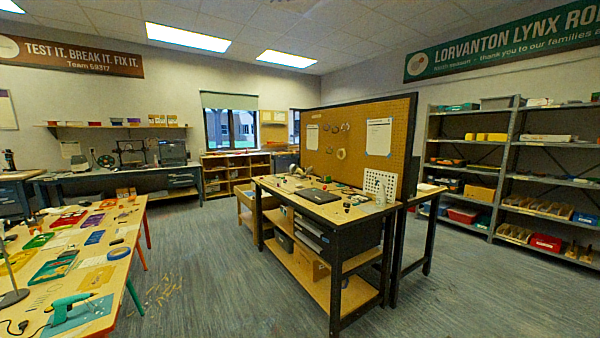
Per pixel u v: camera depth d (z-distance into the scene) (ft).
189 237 9.029
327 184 6.333
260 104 15.790
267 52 12.785
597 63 6.811
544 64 7.707
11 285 3.314
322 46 11.957
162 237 9.037
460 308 5.377
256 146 16.522
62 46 9.946
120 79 11.274
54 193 10.612
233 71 14.355
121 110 11.502
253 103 15.407
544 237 7.693
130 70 11.417
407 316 5.151
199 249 8.108
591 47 6.873
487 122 9.283
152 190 12.899
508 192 8.907
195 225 10.181
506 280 6.375
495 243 8.466
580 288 6.043
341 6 8.129
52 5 8.001
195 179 12.171
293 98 17.253
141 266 7.097
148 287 6.139
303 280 5.768
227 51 12.663
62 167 10.617
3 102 9.276
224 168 14.277
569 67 7.282
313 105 18.464
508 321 5.006
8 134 9.509
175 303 5.564
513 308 5.372
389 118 4.883
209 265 7.137
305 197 5.036
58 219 5.655
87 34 10.344
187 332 4.760
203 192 14.157
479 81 9.364
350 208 4.456
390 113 4.862
